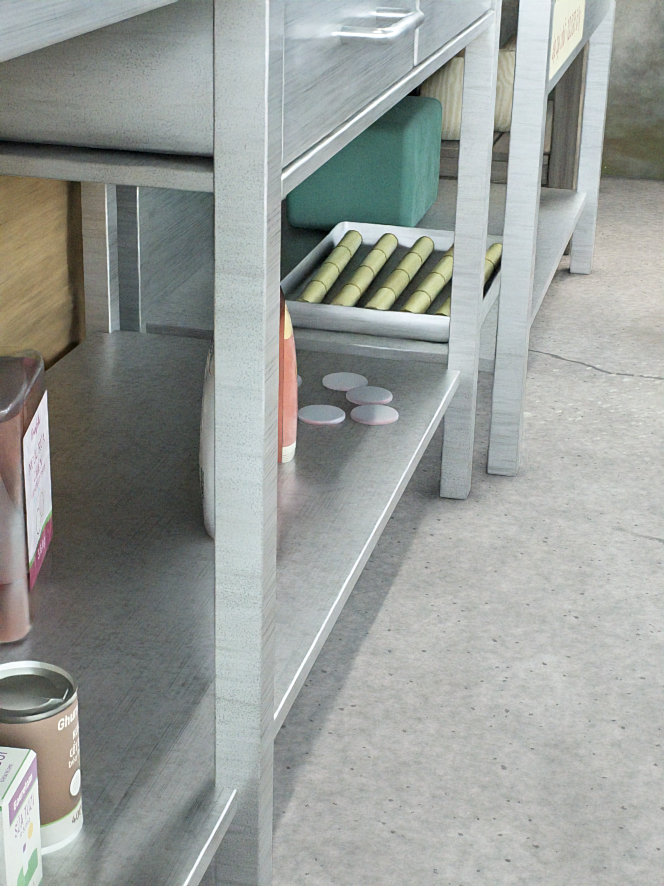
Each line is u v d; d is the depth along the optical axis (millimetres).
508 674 1716
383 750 1575
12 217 1961
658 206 3681
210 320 2297
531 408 2456
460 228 1999
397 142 2651
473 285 2022
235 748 1182
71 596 1470
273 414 1100
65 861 1110
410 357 2204
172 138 1093
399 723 1621
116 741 1250
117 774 1209
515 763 1560
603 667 1735
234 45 989
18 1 609
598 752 1581
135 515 1635
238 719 1172
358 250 2653
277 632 1418
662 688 1698
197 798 1183
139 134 1097
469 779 1532
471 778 1534
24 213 1994
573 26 2332
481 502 2128
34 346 2071
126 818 1158
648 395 2523
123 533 1595
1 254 1943
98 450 1790
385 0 1321
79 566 1526
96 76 1090
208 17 1056
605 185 3863
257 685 1157
